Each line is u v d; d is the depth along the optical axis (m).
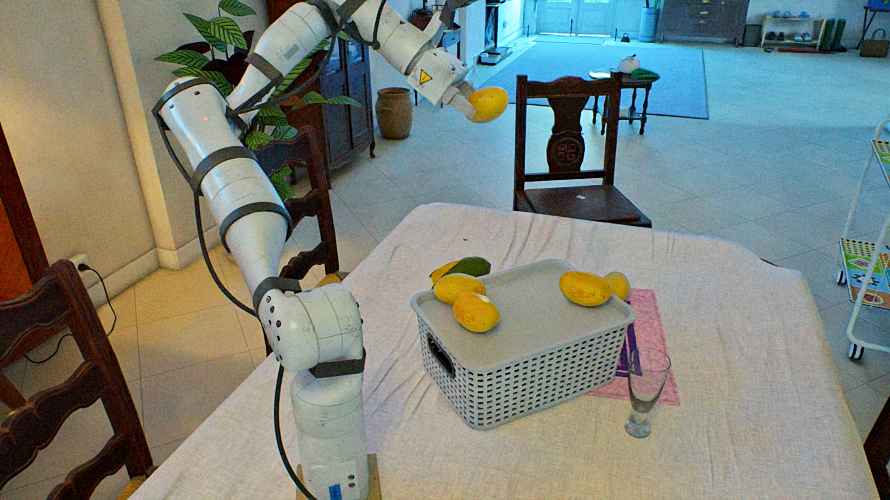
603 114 4.949
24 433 1.051
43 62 2.389
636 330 1.263
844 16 8.319
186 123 0.893
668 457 0.965
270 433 1.008
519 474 0.938
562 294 1.144
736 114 5.542
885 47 7.776
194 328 2.633
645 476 0.932
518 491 0.910
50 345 2.534
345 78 3.987
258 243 0.781
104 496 1.854
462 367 0.969
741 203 3.766
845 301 2.776
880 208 3.681
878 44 7.776
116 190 2.805
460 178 4.185
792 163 4.389
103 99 2.669
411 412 1.060
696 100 5.958
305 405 0.777
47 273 1.132
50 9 2.384
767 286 1.397
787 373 1.124
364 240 3.364
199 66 2.659
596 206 2.549
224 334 2.592
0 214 1.851
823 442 0.965
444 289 1.087
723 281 1.442
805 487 0.897
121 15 2.552
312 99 2.795
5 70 2.257
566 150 2.716
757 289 1.393
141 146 2.828
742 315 1.309
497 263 1.528
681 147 4.729
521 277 1.201
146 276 3.034
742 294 1.383
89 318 1.187
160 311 2.754
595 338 1.032
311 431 0.794
